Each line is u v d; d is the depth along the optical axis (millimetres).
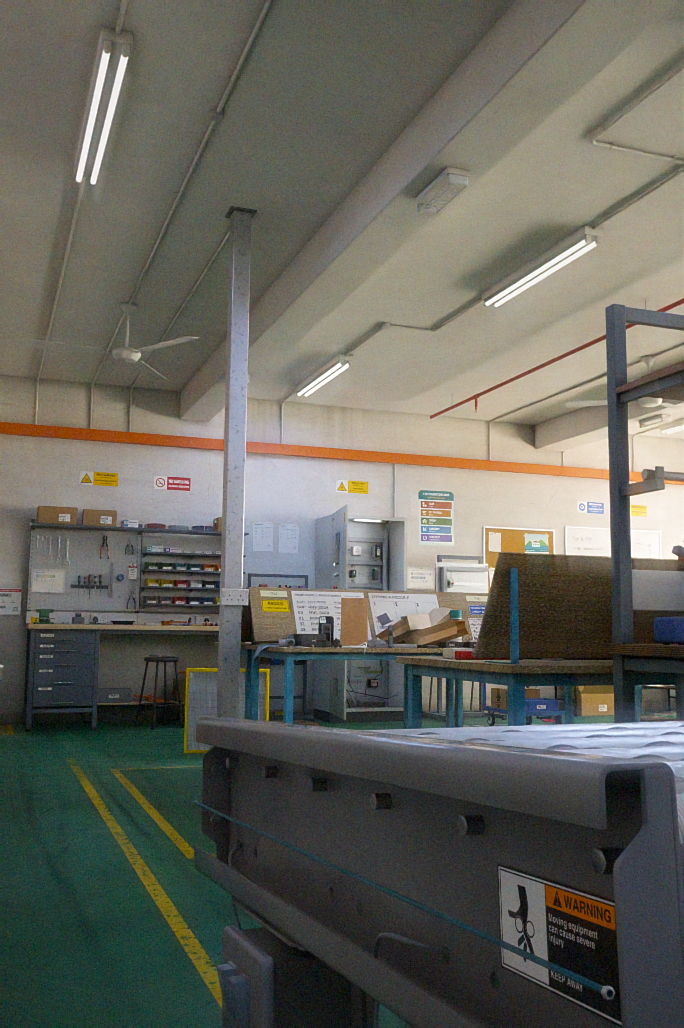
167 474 9524
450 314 7193
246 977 991
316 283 5781
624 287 6586
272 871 1133
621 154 4751
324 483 10080
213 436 9726
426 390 9488
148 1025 2195
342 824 945
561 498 11051
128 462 9405
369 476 10263
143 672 9234
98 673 8457
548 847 625
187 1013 2265
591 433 10065
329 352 8221
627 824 554
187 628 8725
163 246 5970
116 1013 2260
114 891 3298
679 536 11559
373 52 3935
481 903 697
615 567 2643
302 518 9954
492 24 3744
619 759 540
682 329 2815
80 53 3966
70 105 4363
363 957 770
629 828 553
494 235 5744
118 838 4119
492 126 3956
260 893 1022
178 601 9187
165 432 9563
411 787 709
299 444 10032
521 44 3534
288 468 9962
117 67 3965
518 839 657
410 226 4947
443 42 3862
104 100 4216
